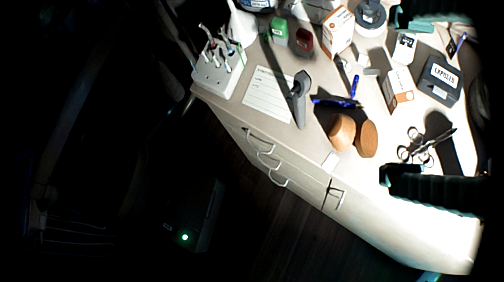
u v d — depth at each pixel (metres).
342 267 1.160
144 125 1.586
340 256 1.179
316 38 0.604
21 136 1.340
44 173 0.795
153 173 1.479
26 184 0.843
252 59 0.646
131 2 1.683
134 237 1.584
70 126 0.851
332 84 0.553
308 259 1.222
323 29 0.528
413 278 1.038
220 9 1.117
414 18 0.234
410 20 0.247
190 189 1.358
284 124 0.561
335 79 0.555
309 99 0.560
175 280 1.407
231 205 1.439
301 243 1.257
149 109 1.887
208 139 1.629
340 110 0.529
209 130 1.649
